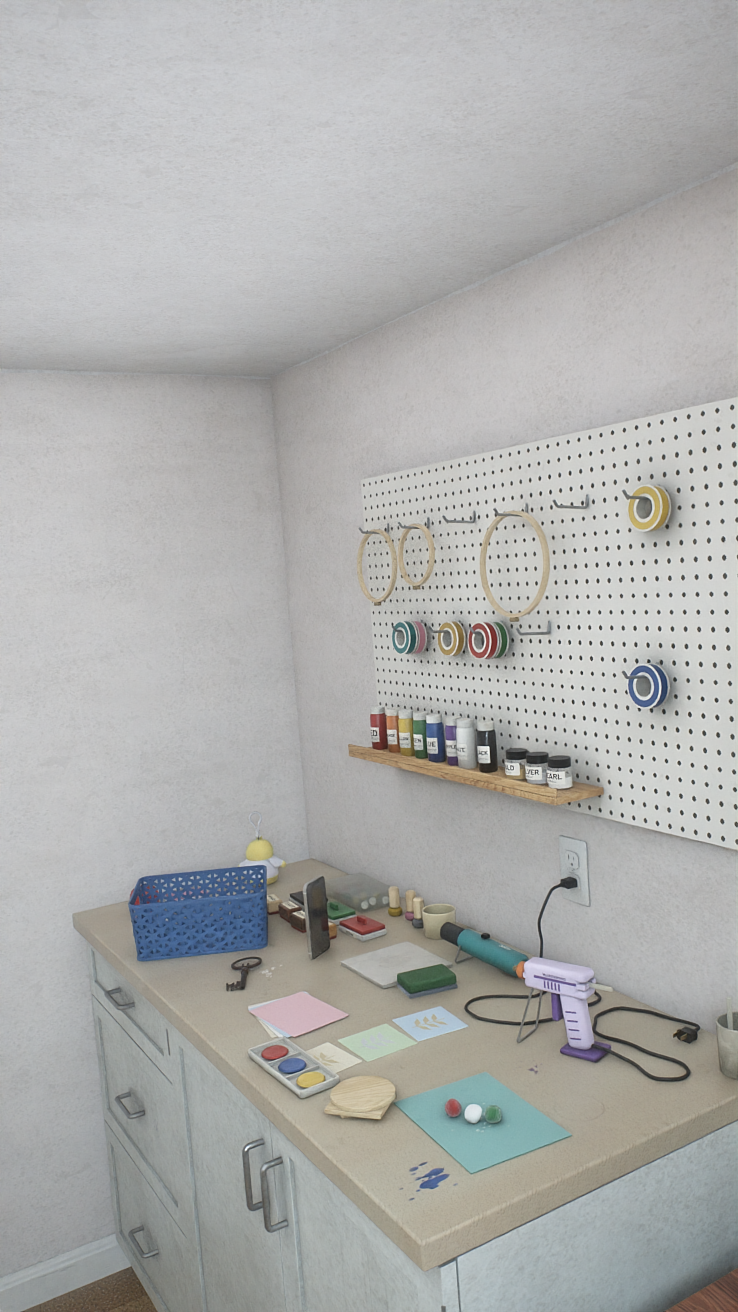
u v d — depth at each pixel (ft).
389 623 7.201
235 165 4.158
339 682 8.174
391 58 3.377
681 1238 4.383
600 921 5.833
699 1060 4.863
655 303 5.014
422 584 6.586
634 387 5.187
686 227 4.807
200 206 4.584
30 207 4.444
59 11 2.958
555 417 5.708
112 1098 7.742
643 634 5.148
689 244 4.802
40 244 4.927
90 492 7.921
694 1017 5.295
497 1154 4.209
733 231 4.589
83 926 7.511
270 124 3.804
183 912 7.302
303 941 6.824
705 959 5.189
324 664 8.359
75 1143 8.031
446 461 6.419
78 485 7.873
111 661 8.047
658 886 5.415
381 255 5.507
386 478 7.034
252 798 8.694
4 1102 7.748
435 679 6.783
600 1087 4.686
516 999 5.684
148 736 8.218
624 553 5.201
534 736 5.968
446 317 6.464
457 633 6.349
